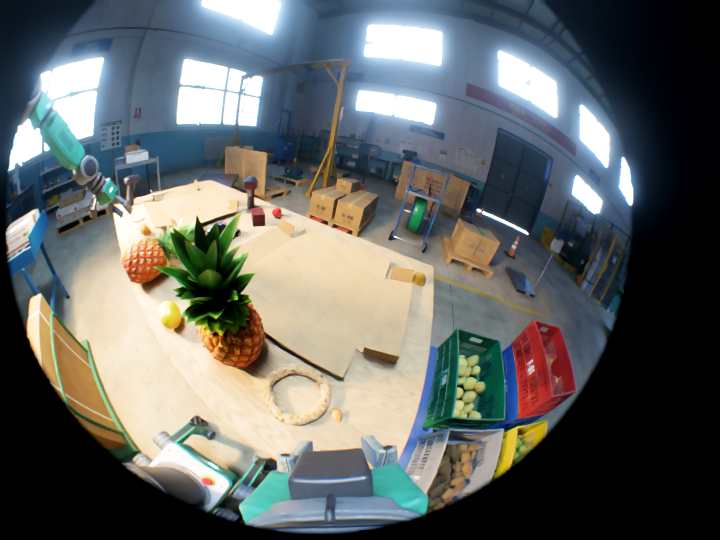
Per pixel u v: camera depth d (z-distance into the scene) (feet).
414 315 1.372
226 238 0.646
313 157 29.745
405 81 19.010
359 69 21.278
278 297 1.397
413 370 0.897
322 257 1.995
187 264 0.570
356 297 1.518
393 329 1.183
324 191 8.721
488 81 12.883
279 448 0.417
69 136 0.417
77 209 4.126
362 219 7.867
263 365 0.873
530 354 1.242
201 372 0.708
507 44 7.972
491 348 2.137
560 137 8.338
